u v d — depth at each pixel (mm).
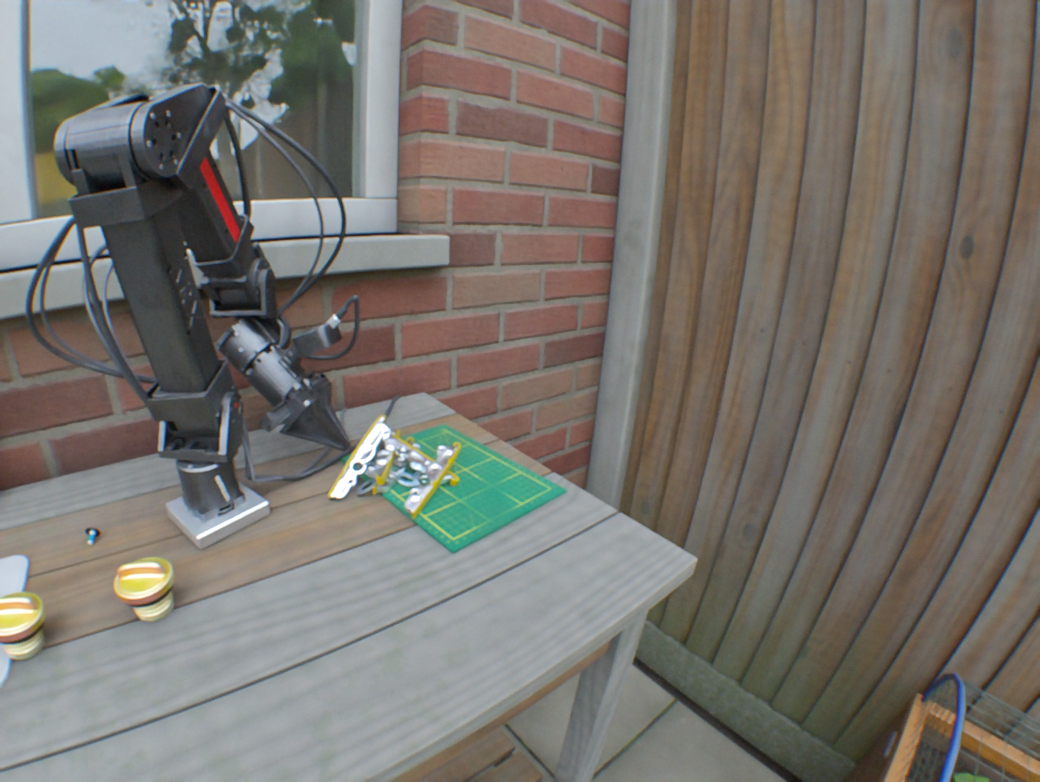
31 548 390
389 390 836
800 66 680
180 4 1360
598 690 533
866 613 775
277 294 662
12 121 419
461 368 919
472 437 705
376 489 546
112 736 245
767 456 908
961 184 533
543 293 988
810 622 876
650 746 1033
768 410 887
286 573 419
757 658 983
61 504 466
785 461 882
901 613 716
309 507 520
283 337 589
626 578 439
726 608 1045
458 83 717
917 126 561
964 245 554
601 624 385
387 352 810
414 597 406
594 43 850
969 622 615
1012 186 480
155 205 313
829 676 847
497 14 708
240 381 667
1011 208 489
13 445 482
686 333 1012
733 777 934
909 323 650
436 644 359
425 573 436
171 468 568
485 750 826
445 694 316
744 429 943
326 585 410
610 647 502
